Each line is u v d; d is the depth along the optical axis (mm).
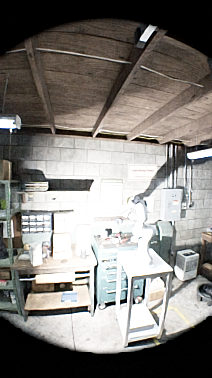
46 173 2105
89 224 2285
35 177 2069
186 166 2711
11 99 1342
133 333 1388
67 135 2160
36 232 1941
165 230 2651
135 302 2030
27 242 2077
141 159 2470
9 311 1667
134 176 2446
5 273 1722
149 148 2499
